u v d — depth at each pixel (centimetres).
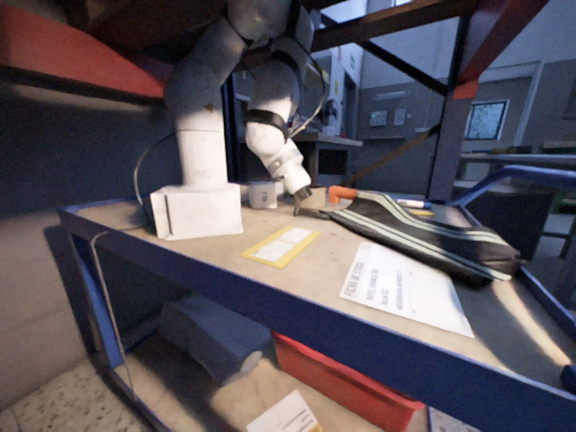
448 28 334.4
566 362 14.2
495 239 31.1
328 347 18.5
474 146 628.0
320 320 18.2
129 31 62.2
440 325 17.2
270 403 54.0
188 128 33.1
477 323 17.5
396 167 416.9
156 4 50.9
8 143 60.6
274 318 21.1
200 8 52.3
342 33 63.4
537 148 317.7
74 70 61.9
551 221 249.4
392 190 430.3
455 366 13.6
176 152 104.8
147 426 62.9
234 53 45.3
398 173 417.6
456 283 22.8
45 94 65.4
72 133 71.8
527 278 22.3
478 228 36.1
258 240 34.1
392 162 418.2
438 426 62.8
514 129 579.0
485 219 131.8
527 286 22.1
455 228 38.9
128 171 87.8
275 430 48.7
